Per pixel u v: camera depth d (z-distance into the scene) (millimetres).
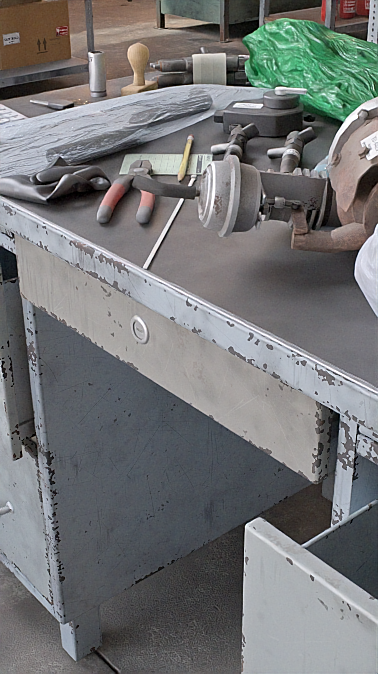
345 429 722
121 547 1343
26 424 1187
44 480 1211
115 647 1417
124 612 1481
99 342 952
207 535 1466
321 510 1701
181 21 6266
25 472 1253
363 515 720
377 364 673
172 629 1448
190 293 783
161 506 1367
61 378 1154
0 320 1092
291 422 748
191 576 1552
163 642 1425
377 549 755
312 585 613
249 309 754
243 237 889
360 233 790
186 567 1572
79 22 6278
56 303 999
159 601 1502
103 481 1269
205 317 769
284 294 778
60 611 1312
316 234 800
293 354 698
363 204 779
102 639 1431
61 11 4534
